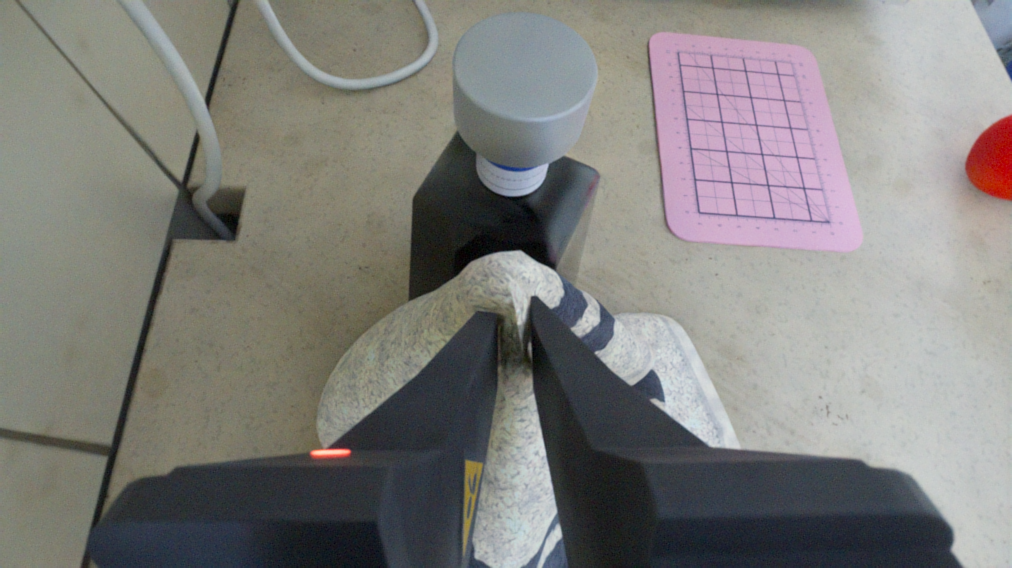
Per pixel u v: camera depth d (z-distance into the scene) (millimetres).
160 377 278
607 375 90
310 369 285
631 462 55
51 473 222
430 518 68
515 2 406
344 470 51
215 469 52
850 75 404
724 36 410
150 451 263
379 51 377
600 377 89
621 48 396
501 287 113
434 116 358
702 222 338
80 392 238
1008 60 1684
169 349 284
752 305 320
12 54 197
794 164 362
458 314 121
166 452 263
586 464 75
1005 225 359
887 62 413
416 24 390
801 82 393
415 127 353
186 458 263
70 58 229
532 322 115
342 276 307
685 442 73
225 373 281
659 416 79
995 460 294
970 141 387
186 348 285
